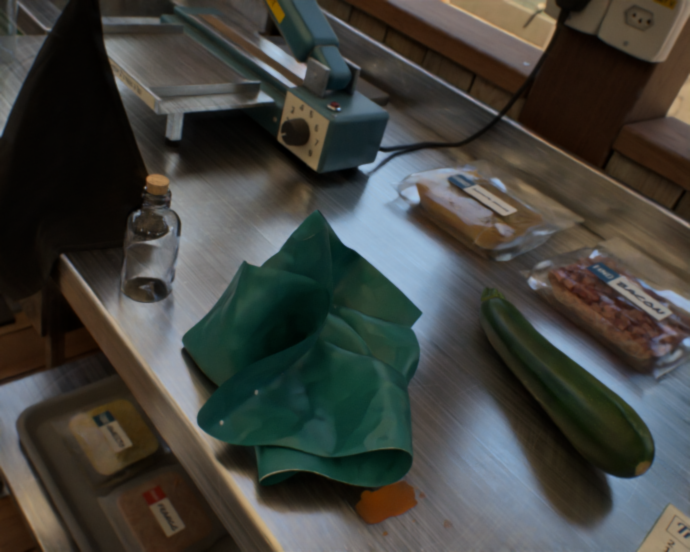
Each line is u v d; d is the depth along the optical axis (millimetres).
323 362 450
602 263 662
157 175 448
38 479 1011
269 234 607
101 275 500
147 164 652
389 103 987
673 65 789
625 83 782
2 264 527
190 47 809
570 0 742
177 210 599
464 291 615
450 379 507
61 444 1068
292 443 388
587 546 412
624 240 770
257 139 765
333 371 441
